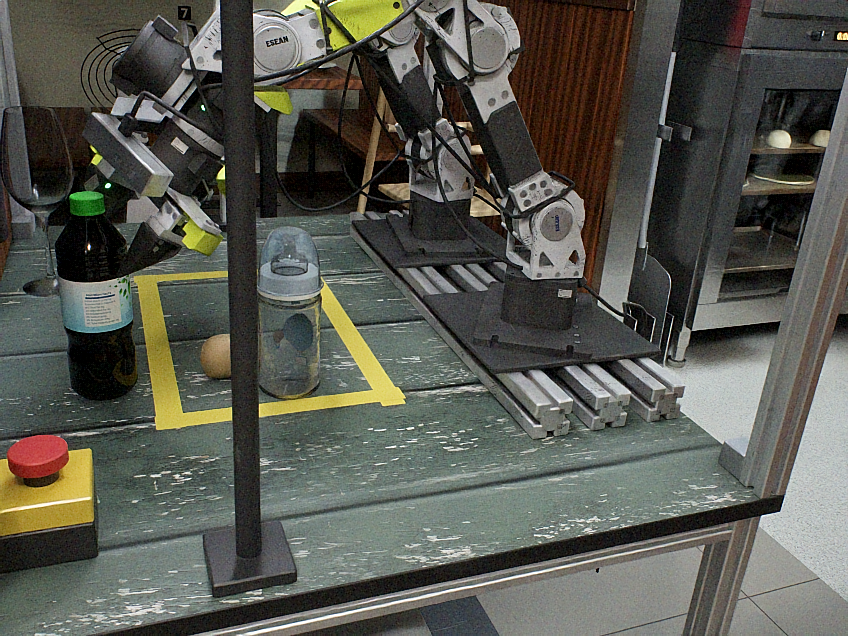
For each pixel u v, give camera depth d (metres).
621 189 2.278
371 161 2.567
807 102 2.921
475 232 1.220
